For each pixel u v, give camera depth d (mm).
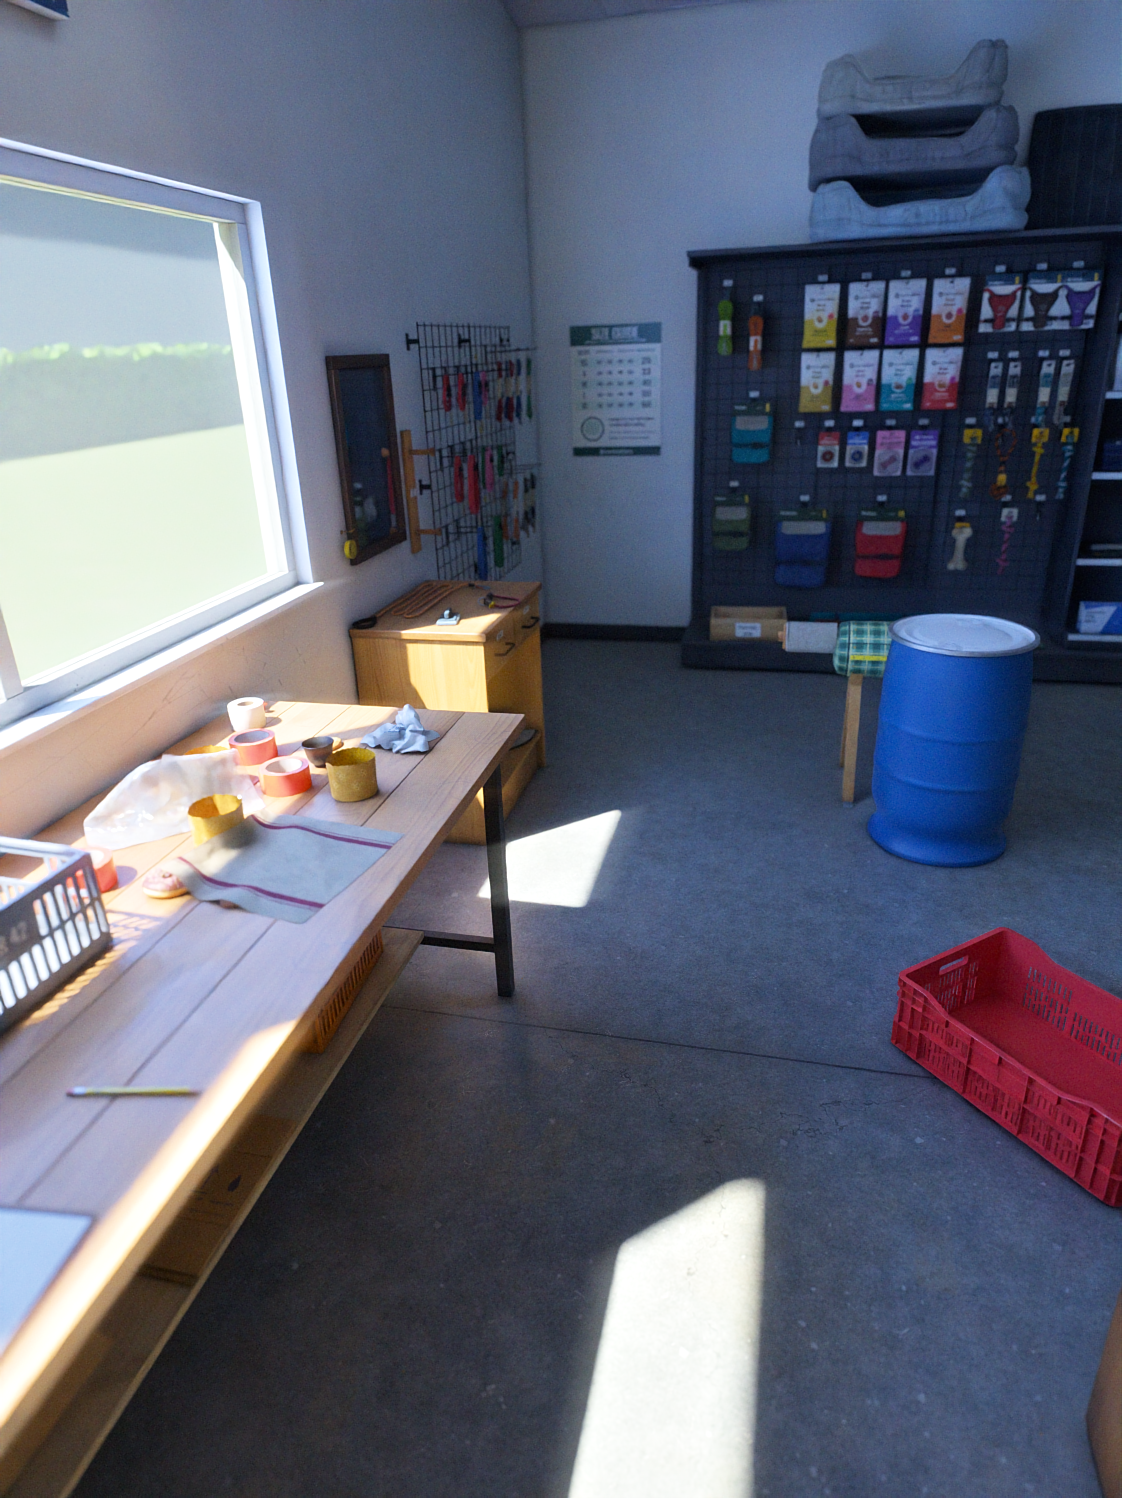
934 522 5053
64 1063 1266
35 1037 1318
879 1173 2030
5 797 1837
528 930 2925
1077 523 4609
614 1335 1720
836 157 4058
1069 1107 1968
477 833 3421
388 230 3351
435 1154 2122
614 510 5456
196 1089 1204
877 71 4392
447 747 2227
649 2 4421
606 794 3789
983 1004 2505
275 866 1734
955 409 4774
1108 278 4356
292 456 2821
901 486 5023
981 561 5073
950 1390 1609
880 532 4911
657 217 4833
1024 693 2994
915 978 2345
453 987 2676
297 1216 1983
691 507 5348
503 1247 1896
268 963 1459
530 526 5374
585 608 5724
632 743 4262
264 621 2707
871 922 2898
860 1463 1510
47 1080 1237
